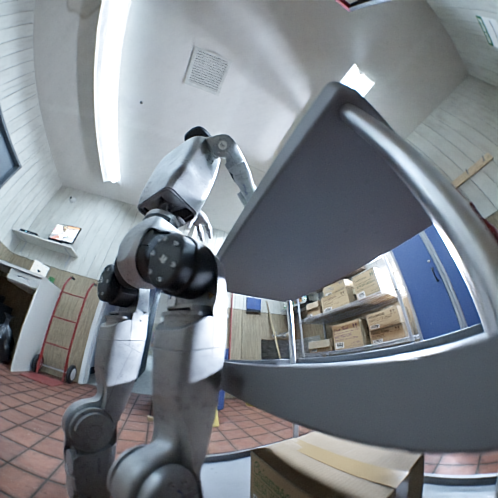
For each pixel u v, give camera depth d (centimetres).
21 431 24.1
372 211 32.7
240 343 229.6
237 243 43.6
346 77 108.3
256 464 25.2
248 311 259.7
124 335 30.6
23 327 89.3
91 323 157.5
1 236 108.4
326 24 77.6
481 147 74.1
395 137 10.9
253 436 84.5
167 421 16.3
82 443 15.4
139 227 30.1
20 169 113.5
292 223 37.1
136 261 27.5
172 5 64.6
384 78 105.3
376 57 91.2
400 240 40.5
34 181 143.3
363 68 103.0
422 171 8.6
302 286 67.0
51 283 131.0
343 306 160.2
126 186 224.6
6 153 88.7
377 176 25.6
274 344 250.4
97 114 126.2
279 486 18.1
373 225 36.3
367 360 37.7
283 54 104.6
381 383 7.0
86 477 12.2
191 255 23.9
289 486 16.7
